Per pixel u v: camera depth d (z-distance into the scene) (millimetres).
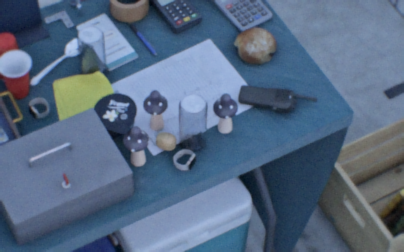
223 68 2777
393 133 3322
